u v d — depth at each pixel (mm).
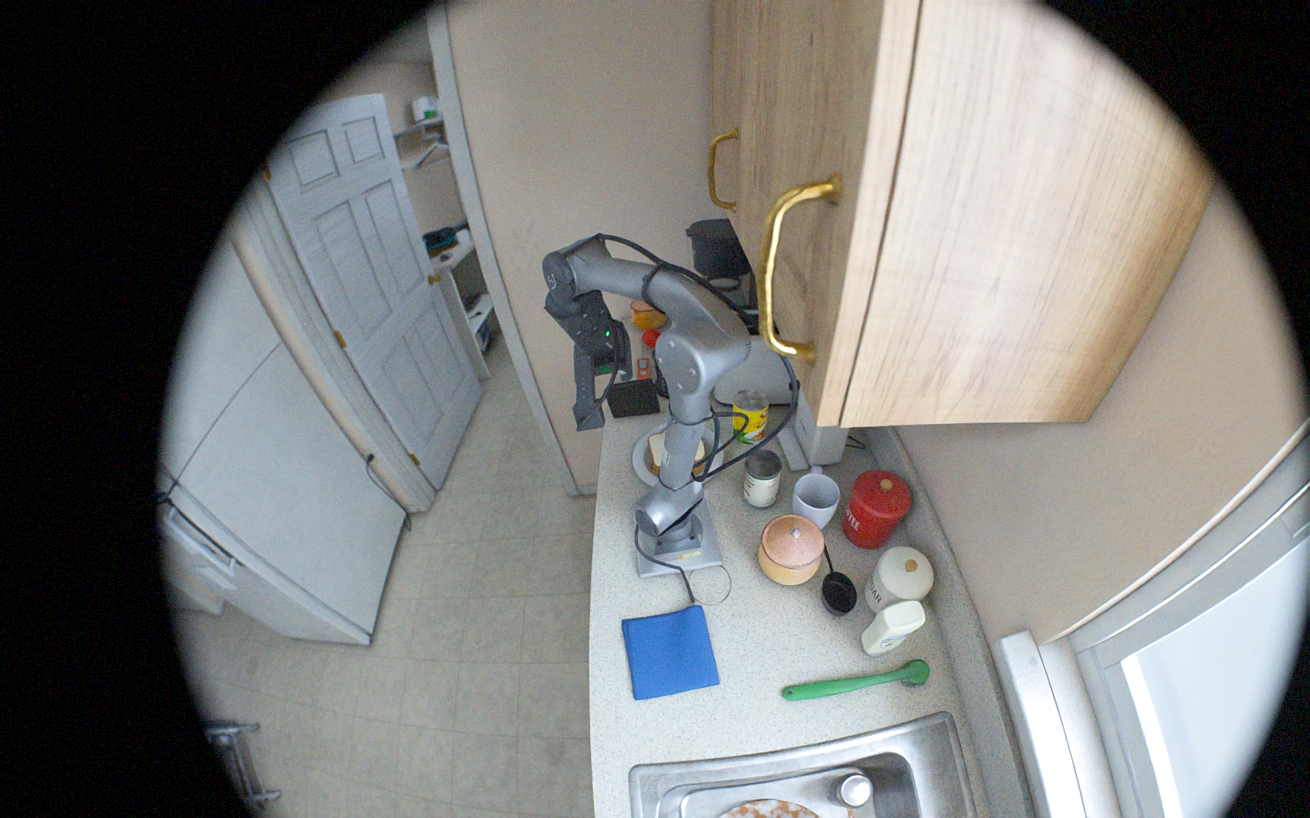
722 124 612
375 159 1035
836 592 725
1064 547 405
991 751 499
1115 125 118
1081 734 367
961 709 589
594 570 741
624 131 813
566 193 925
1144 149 124
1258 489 180
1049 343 265
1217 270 156
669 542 739
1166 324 226
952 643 637
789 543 672
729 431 965
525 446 2183
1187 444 228
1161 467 261
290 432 1011
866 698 610
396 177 1214
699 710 599
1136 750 299
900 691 615
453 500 1942
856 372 279
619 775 528
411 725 1234
